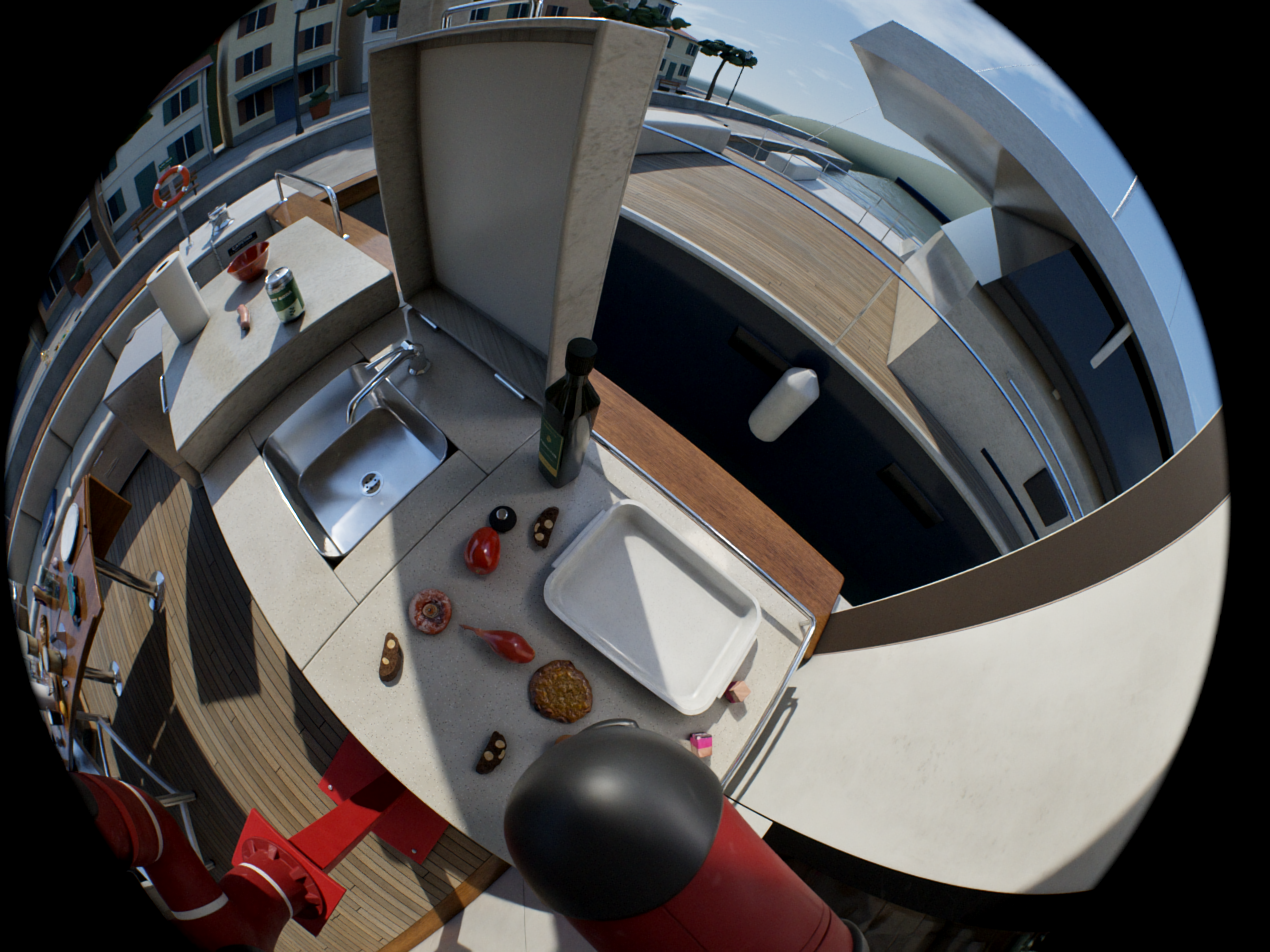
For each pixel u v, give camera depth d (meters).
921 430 1.687
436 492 0.577
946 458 1.736
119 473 0.822
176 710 0.700
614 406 0.845
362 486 0.695
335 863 0.426
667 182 2.365
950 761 0.254
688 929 0.065
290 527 0.488
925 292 1.980
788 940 0.056
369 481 0.704
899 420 1.722
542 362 0.693
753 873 0.083
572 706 0.488
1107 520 0.177
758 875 0.083
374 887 0.737
